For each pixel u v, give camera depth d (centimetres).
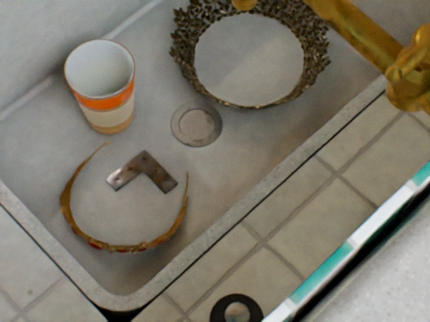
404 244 44.6
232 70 102.9
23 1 89.4
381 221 45.4
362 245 45.5
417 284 43.3
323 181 77.6
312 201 76.7
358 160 78.6
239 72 102.7
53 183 95.7
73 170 96.5
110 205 94.6
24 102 100.4
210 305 72.2
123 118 95.6
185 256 74.0
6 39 91.5
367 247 48.0
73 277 73.0
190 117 99.8
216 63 103.3
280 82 102.2
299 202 76.6
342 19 58.1
